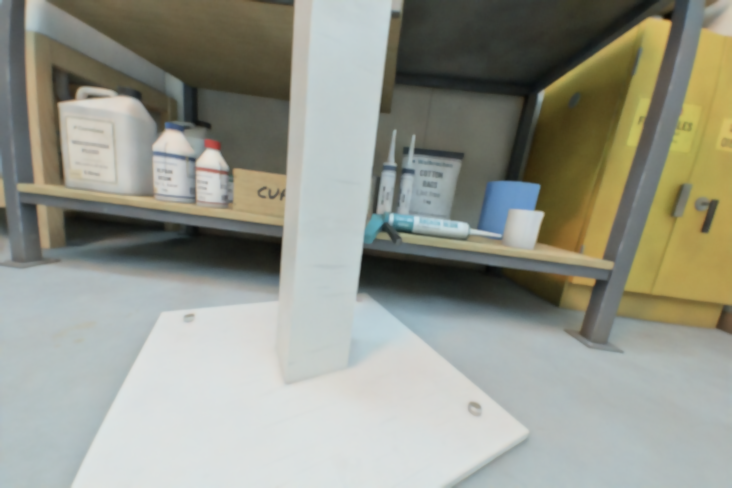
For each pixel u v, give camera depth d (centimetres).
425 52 94.0
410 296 80.5
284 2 55.2
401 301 75.4
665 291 84.0
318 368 38.4
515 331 65.8
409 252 63.3
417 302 76.2
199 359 39.5
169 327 46.8
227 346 43.2
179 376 35.8
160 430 28.1
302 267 33.6
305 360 36.9
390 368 42.5
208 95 123.3
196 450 26.5
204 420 29.8
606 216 80.8
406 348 49.0
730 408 45.6
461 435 32.0
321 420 31.4
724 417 43.1
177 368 37.2
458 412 35.4
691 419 42.0
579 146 89.9
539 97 116.2
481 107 118.0
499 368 48.9
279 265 95.7
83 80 113.8
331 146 31.9
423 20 78.5
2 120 62.2
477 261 62.8
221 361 39.5
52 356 38.4
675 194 78.7
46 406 30.5
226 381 35.8
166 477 23.9
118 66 97.2
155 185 67.2
